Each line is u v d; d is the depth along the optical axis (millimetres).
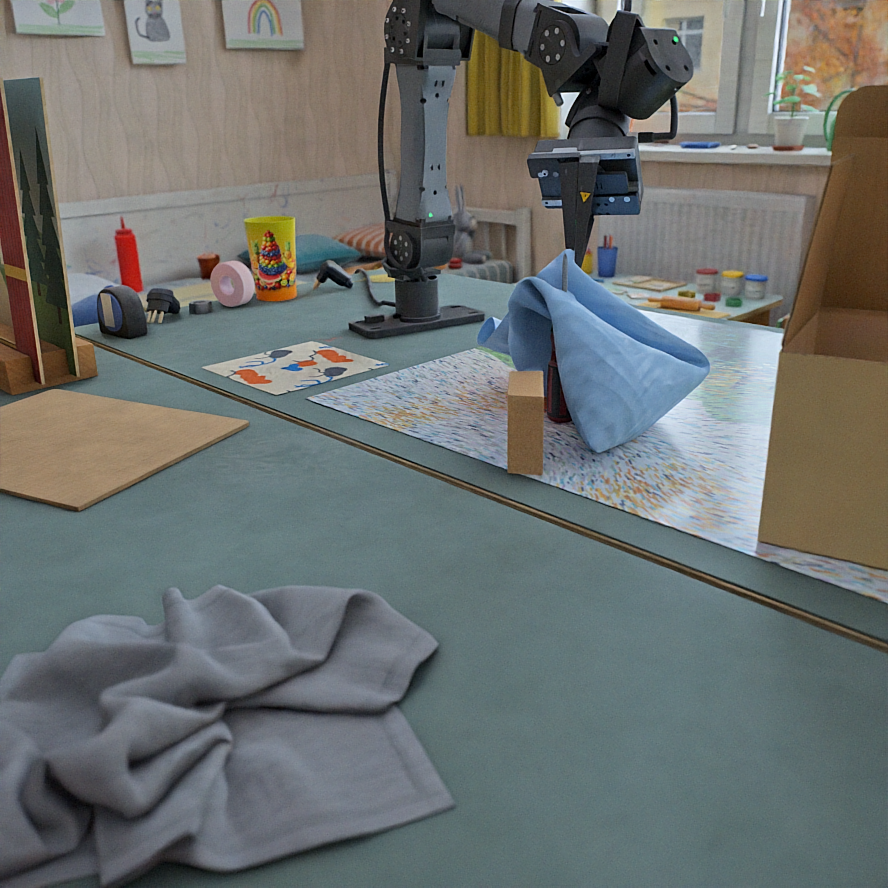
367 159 3980
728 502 685
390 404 924
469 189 3794
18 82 950
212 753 420
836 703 460
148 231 3285
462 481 740
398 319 1238
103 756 373
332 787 407
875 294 645
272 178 3658
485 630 531
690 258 3024
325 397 951
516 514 677
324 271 1474
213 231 3473
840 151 622
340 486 734
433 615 547
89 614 558
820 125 2871
